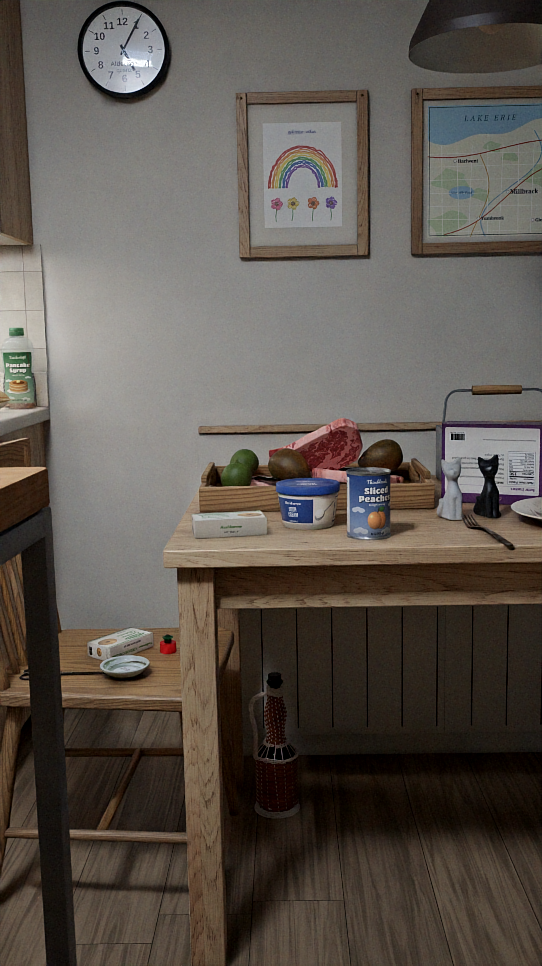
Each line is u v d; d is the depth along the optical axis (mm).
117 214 2625
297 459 1919
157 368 2687
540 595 1551
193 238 2632
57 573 2781
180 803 2238
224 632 2083
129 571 2778
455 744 2474
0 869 1813
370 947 1696
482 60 1897
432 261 2633
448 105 2558
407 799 2235
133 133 2592
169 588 2784
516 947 1688
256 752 2162
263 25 2545
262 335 2669
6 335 2671
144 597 2789
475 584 1549
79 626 2805
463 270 2635
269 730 2168
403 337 2665
